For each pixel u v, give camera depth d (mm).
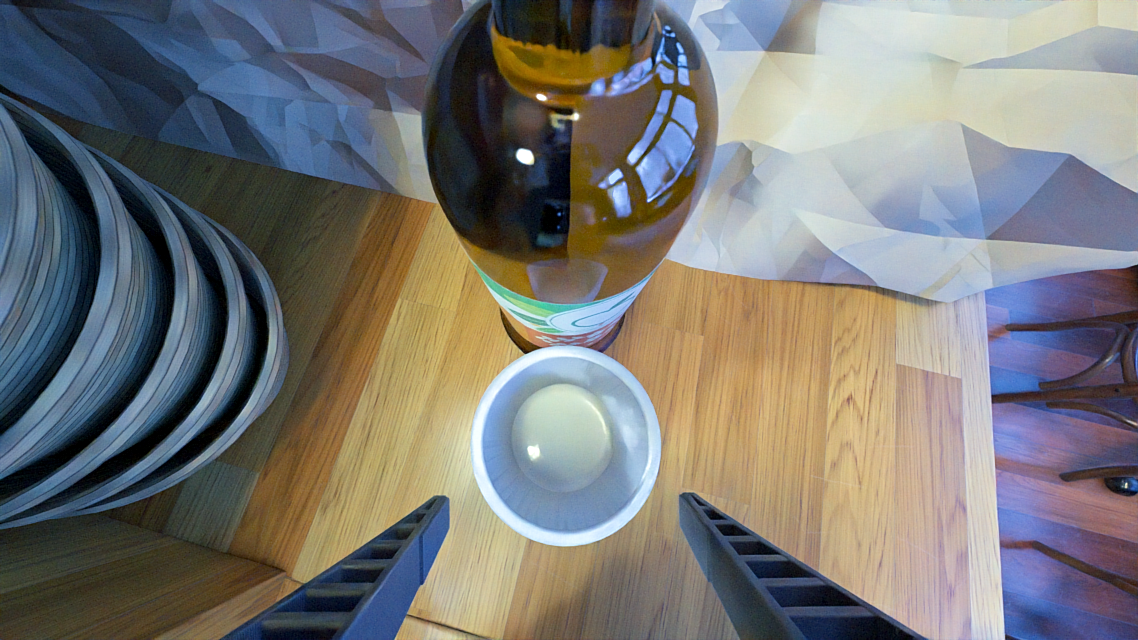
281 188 306
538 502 188
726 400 261
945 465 249
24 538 198
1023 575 1096
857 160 212
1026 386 1242
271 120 284
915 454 251
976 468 249
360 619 72
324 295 281
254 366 228
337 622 71
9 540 193
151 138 318
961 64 173
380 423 256
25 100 317
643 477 150
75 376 122
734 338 272
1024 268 223
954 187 195
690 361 268
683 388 263
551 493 223
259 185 307
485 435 161
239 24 210
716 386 263
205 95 281
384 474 248
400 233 295
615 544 237
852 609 72
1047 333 1291
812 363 267
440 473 248
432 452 251
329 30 205
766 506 243
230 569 218
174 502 243
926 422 257
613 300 136
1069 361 1265
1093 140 163
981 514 241
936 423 256
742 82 218
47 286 120
